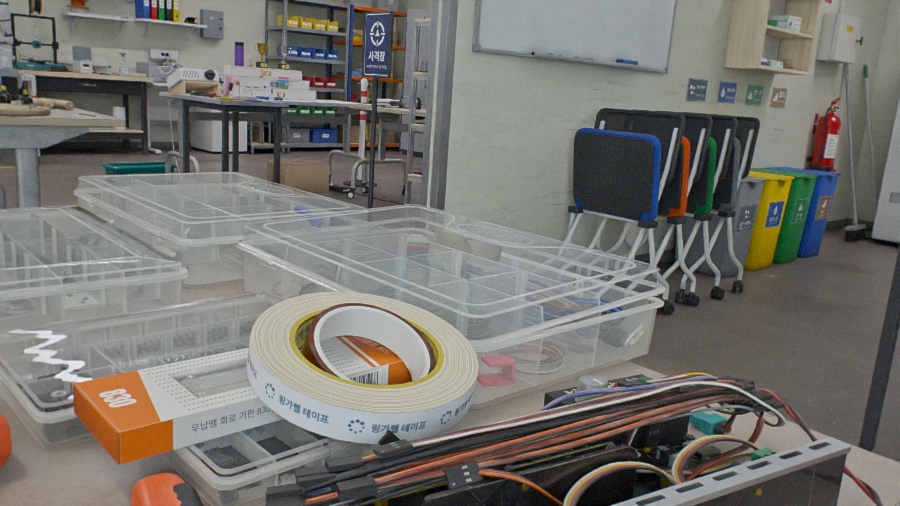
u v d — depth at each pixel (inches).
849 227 209.62
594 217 146.01
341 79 381.51
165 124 325.89
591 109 138.34
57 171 239.58
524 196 130.70
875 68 227.57
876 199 222.06
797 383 99.21
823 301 143.00
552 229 137.92
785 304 138.86
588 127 138.85
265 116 221.47
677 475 12.95
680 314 127.51
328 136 366.25
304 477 11.21
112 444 12.54
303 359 14.23
